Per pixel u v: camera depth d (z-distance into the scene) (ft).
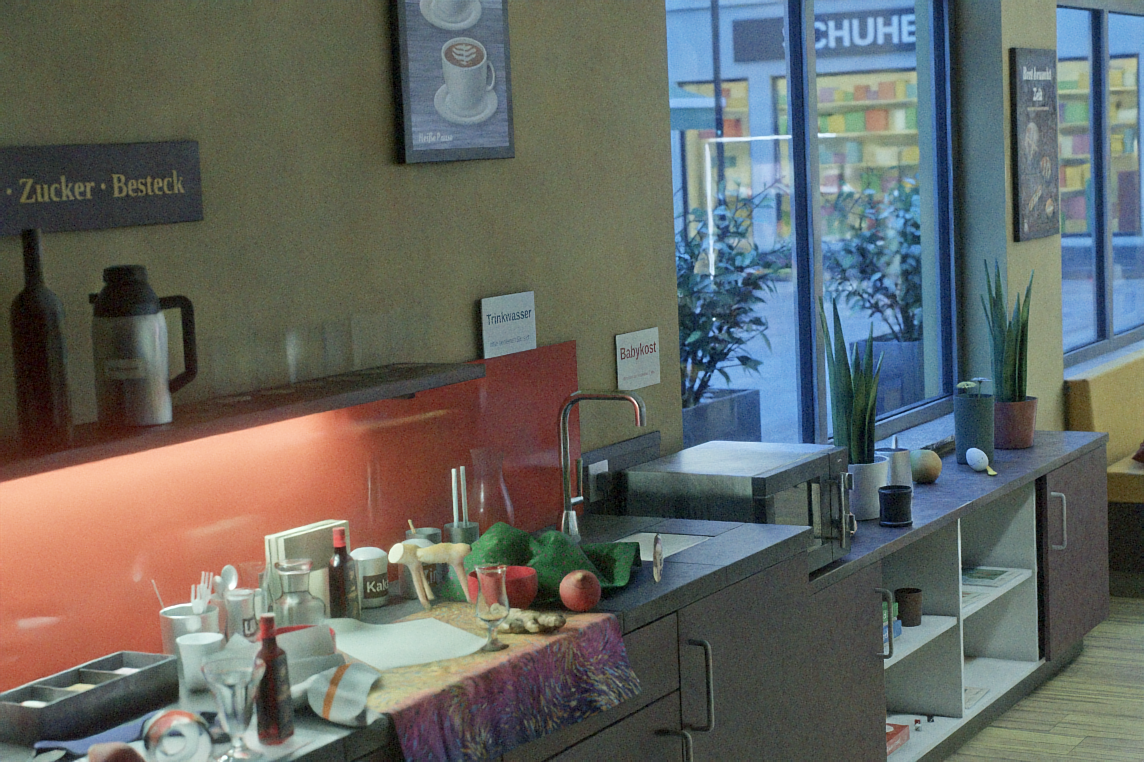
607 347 15.104
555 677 10.934
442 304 13.239
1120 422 25.539
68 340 10.359
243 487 11.501
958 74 22.834
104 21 10.542
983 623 20.607
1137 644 22.437
